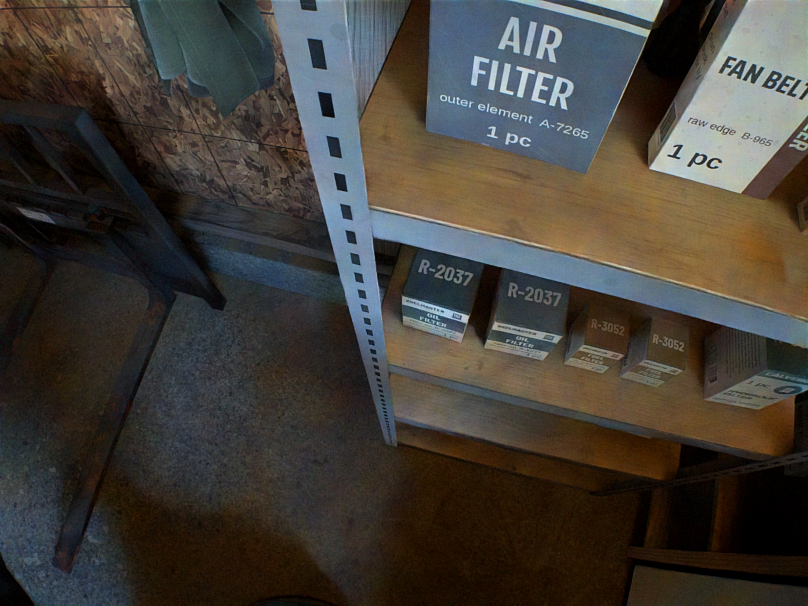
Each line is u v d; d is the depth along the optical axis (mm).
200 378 1694
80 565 1448
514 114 360
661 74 430
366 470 1562
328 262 1589
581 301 781
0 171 1276
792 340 364
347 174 345
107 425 1603
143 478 1563
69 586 1419
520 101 347
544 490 1515
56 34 1024
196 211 1589
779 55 259
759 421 691
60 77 1178
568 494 1506
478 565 1436
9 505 1522
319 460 1579
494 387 734
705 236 365
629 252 361
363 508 1517
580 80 311
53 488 1548
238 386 1680
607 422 723
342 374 1686
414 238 404
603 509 1481
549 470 1444
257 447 1599
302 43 247
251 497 1537
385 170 396
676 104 343
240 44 859
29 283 1828
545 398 725
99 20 959
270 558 1462
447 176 392
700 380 723
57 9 946
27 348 1756
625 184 385
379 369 783
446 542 1468
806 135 304
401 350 761
